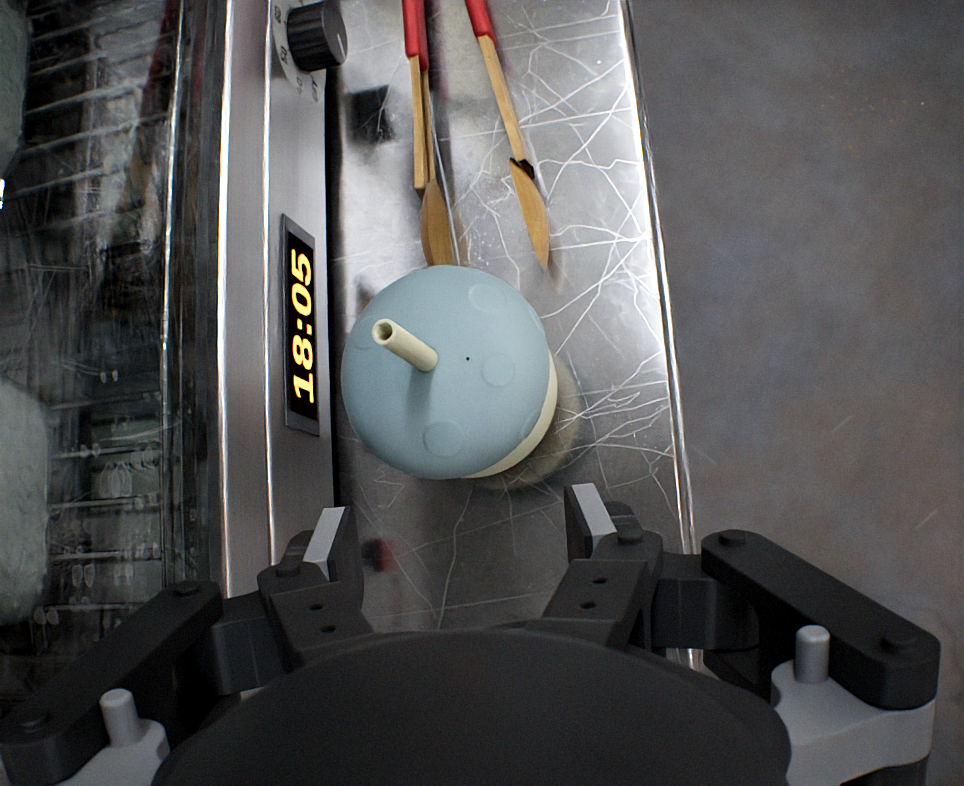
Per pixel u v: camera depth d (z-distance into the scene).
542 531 0.444
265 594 0.165
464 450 0.373
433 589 0.453
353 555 0.209
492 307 0.376
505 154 0.480
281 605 0.147
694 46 1.372
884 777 0.123
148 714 0.142
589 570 0.151
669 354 0.452
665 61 1.380
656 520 0.431
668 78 1.374
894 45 1.293
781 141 1.315
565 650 0.085
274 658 0.170
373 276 0.488
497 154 0.482
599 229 0.461
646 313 0.448
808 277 1.275
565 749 0.068
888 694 0.121
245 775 0.072
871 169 1.274
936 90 1.266
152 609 0.161
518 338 0.374
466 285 0.382
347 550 0.200
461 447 0.372
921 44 1.282
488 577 0.447
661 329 0.446
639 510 0.434
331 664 0.085
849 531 1.207
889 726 0.121
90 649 0.146
